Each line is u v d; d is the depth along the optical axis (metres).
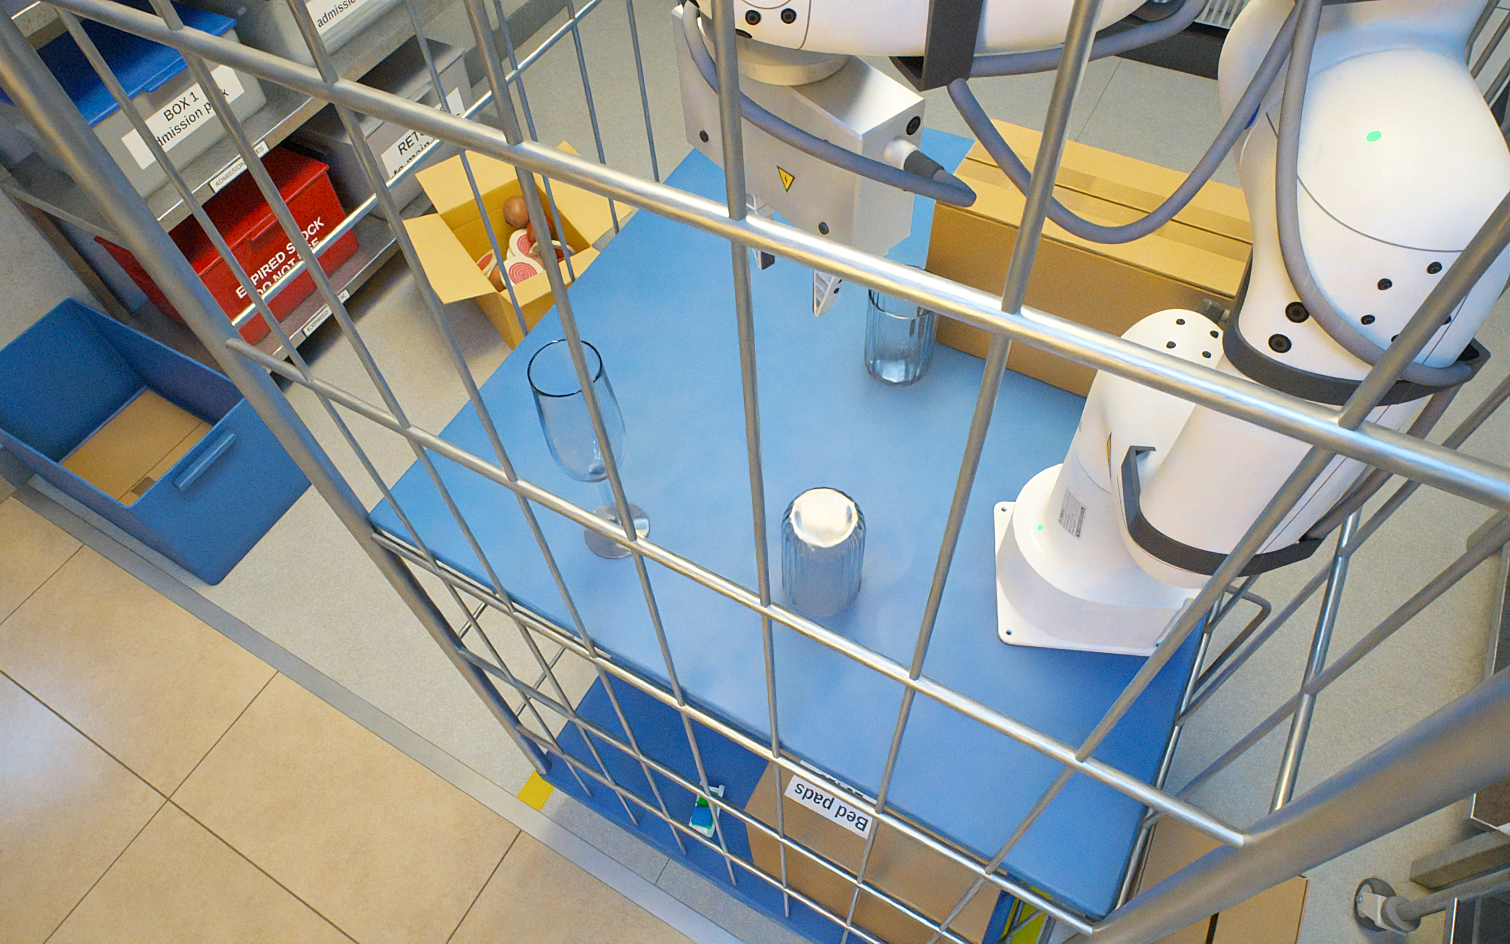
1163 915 0.508
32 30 1.405
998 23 0.303
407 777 1.649
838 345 0.911
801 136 0.341
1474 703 0.270
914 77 0.319
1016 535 0.694
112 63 1.679
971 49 0.307
